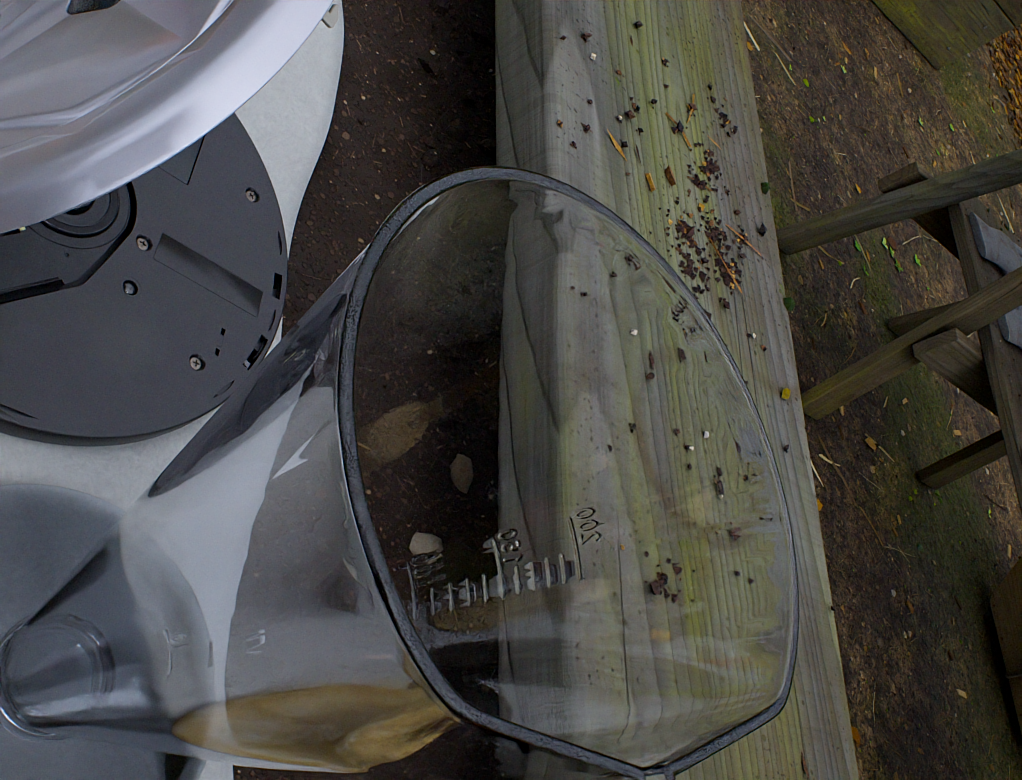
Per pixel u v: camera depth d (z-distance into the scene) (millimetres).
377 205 383
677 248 373
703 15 459
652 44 415
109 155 191
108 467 273
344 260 361
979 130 3266
